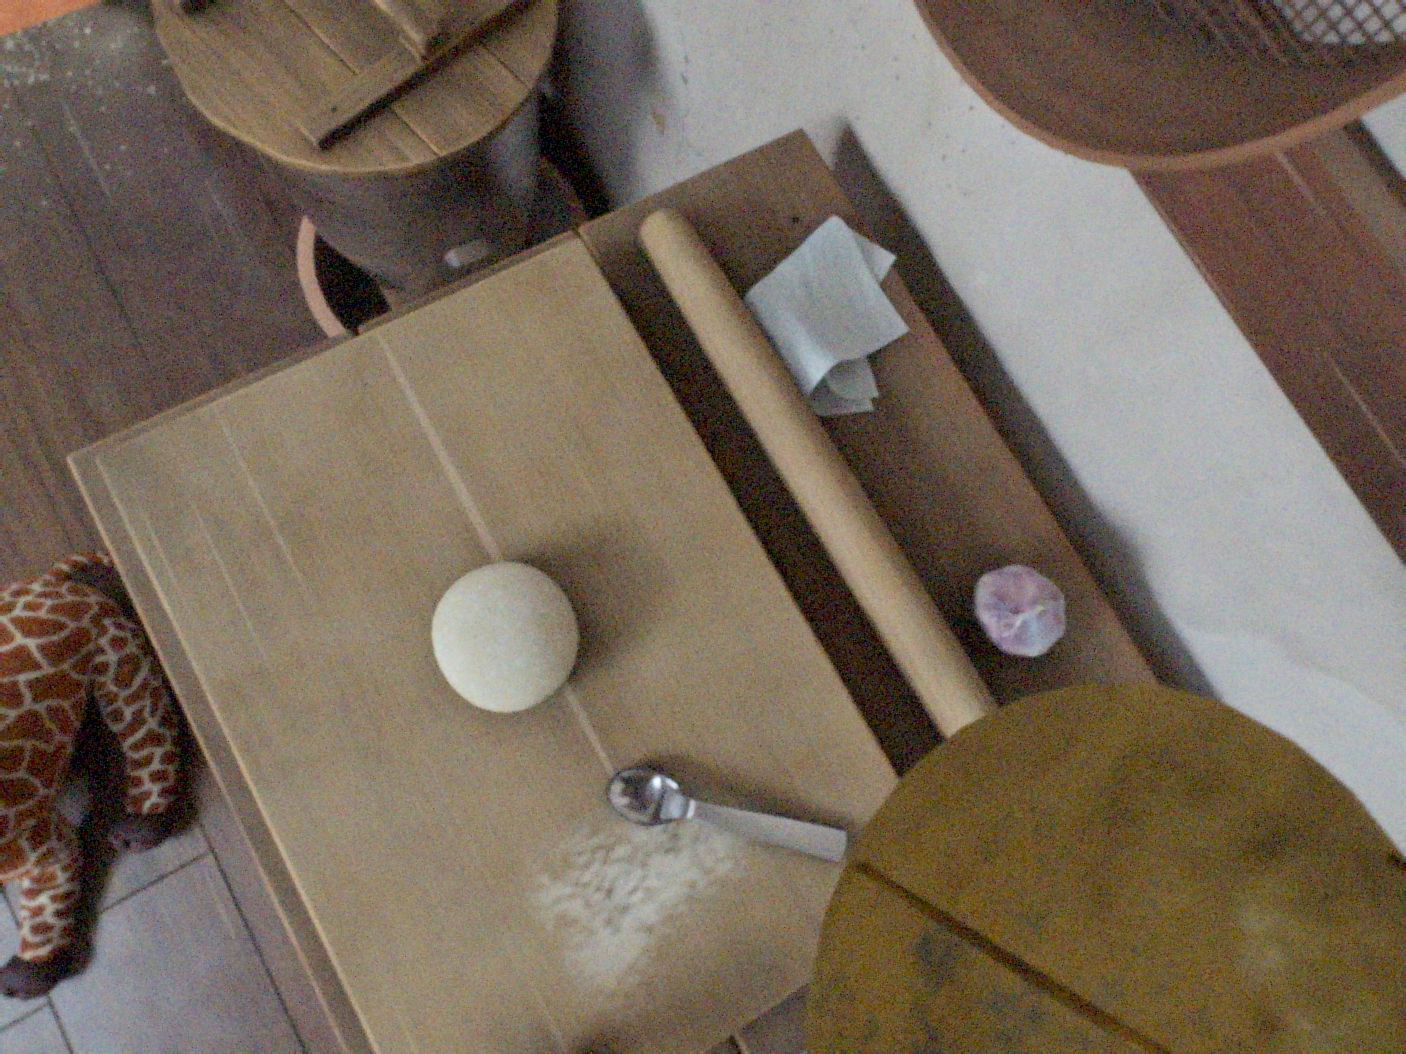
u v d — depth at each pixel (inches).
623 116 40.19
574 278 19.95
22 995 39.94
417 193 30.59
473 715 17.66
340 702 17.45
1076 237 18.63
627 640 18.31
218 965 43.07
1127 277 17.90
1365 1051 8.42
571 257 20.05
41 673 38.81
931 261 23.85
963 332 24.13
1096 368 20.04
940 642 18.94
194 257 50.70
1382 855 8.50
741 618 18.67
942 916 6.74
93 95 52.19
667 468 19.21
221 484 18.12
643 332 21.37
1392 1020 8.39
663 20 31.52
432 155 27.73
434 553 18.28
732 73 28.80
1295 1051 8.63
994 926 8.72
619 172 44.79
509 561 18.40
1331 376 14.31
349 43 28.27
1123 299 18.29
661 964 17.03
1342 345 13.89
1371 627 16.69
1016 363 22.65
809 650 18.67
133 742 42.28
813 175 22.81
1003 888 8.80
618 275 21.62
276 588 17.79
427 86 28.24
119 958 42.68
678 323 21.51
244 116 27.34
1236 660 20.60
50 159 51.05
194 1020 42.45
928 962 8.47
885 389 21.72
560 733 17.76
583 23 38.97
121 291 49.81
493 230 35.69
